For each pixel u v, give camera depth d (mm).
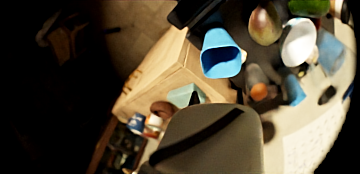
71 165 736
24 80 941
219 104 65
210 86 257
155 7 1054
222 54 217
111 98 2537
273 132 237
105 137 638
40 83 1335
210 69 194
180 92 261
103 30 1381
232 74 170
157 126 399
